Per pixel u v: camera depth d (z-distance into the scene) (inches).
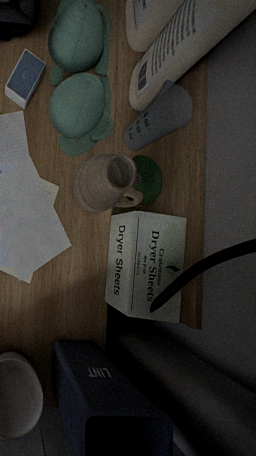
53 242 11.99
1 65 12.28
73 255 12.00
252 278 7.42
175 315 9.64
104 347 11.87
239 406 6.07
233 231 8.14
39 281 11.96
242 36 8.11
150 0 10.18
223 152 8.67
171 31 9.03
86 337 11.88
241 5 6.54
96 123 11.70
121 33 12.35
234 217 8.13
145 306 9.64
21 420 10.03
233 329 7.95
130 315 9.63
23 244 11.91
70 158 12.15
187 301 9.60
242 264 7.76
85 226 12.04
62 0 12.39
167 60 9.20
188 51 8.35
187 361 8.15
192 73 9.92
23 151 12.13
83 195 9.61
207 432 6.41
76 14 10.34
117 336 11.89
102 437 8.87
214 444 6.16
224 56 8.80
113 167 10.03
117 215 11.37
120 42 12.33
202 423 6.59
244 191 7.82
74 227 12.04
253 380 7.21
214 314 8.71
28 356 11.85
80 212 12.06
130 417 8.49
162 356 8.92
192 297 9.35
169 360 8.58
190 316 9.40
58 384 10.07
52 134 12.18
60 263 11.99
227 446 5.83
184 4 8.51
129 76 12.28
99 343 11.87
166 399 8.07
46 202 12.03
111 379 8.30
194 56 8.41
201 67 9.49
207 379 7.18
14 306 11.92
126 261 10.08
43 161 12.14
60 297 11.94
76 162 12.14
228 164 8.45
